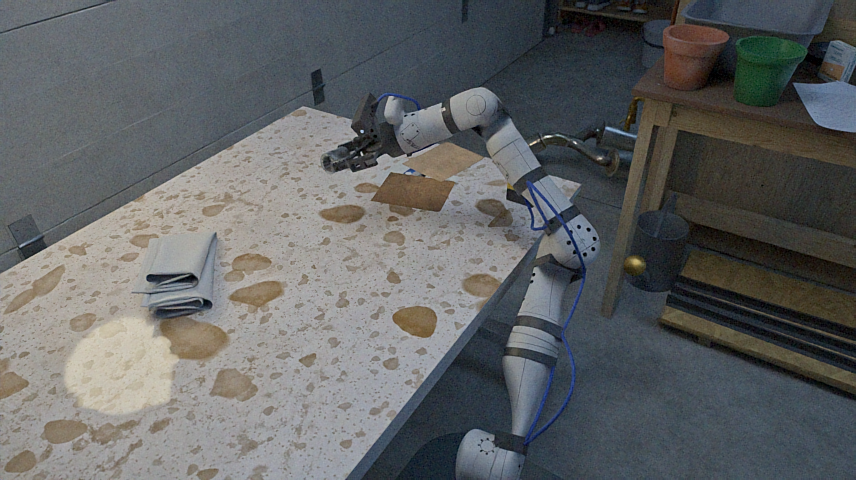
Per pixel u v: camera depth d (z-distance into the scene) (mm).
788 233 2189
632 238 2042
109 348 1077
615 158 2750
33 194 1697
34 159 1670
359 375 1016
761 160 2186
